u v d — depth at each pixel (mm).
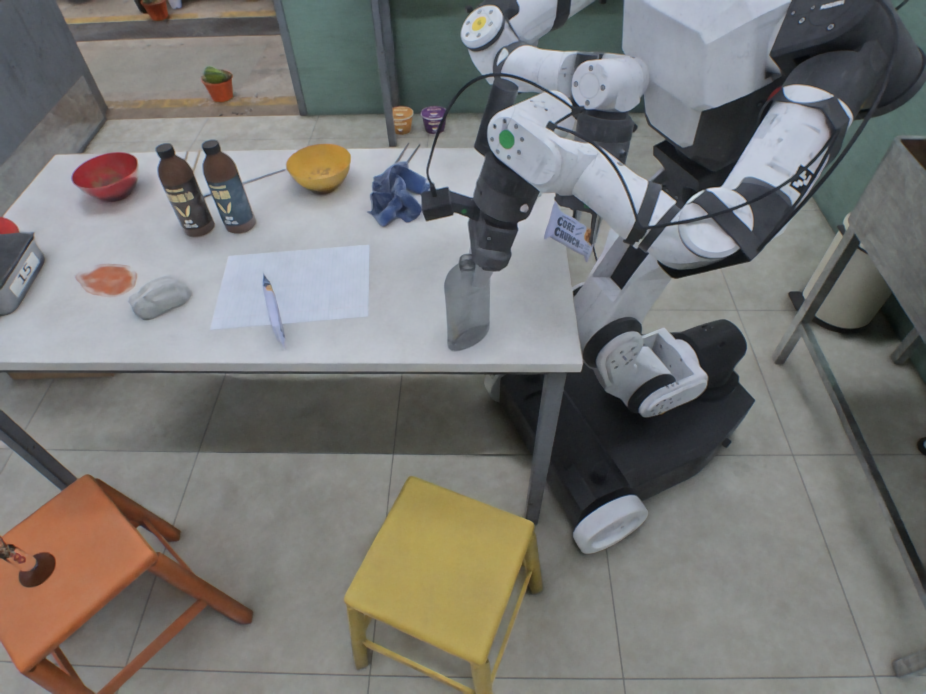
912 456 1699
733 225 627
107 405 1869
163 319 1094
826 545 1534
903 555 1324
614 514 1396
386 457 1732
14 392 1909
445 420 1813
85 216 1308
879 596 1444
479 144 782
